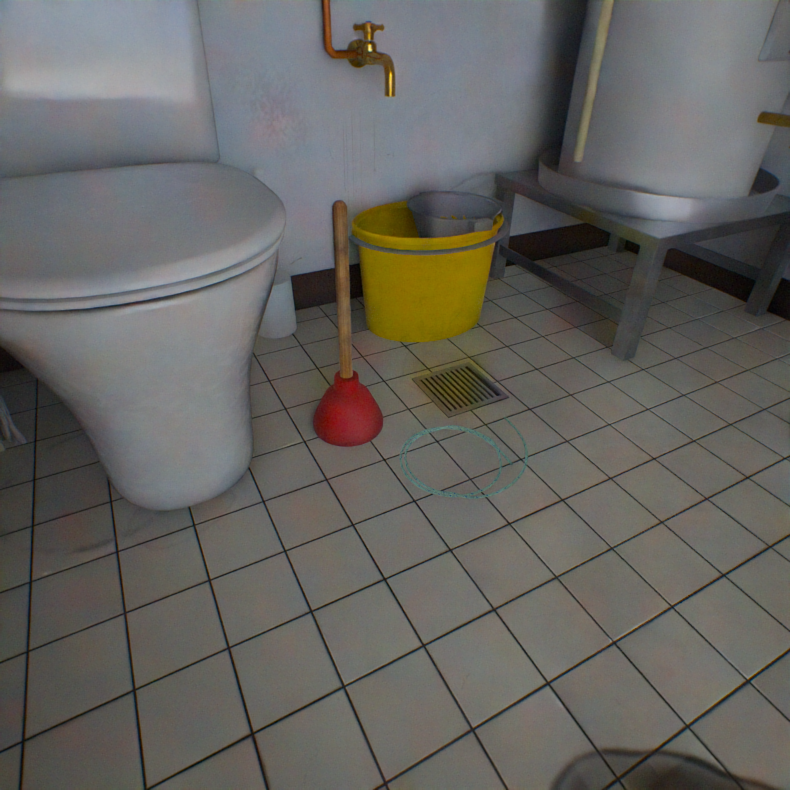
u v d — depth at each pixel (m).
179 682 0.648
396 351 1.283
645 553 0.819
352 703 0.634
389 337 1.320
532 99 1.457
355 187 1.347
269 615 0.722
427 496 0.907
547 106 1.491
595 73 1.141
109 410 0.697
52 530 0.829
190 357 0.655
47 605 0.727
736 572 0.794
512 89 1.413
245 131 1.162
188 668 0.662
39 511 0.859
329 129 1.244
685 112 1.106
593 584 0.772
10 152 0.854
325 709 0.627
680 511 0.891
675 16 1.037
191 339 0.630
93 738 0.598
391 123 1.306
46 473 0.929
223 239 0.595
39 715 0.616
